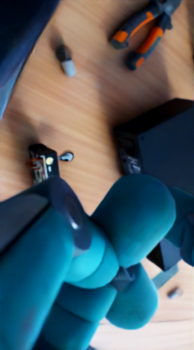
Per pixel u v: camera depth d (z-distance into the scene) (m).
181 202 0.108
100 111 0.470
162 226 0.077
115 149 0.507
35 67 0.395
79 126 0.458
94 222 0.077
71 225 0.060
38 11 0.097
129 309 0.088
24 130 0.414
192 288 0.800
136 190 0.077
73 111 0.445
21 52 0.099
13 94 0.391
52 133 0.438
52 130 0.437
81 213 0.068
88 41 0.423
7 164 0.416
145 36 0.471
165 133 0.452
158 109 0.493
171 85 0.532
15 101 0.395
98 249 0.071
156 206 0.075
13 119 0.401
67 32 0.402
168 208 0.077
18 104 0.398
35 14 0.097
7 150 0.410
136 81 0.489
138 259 0.082
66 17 0.394
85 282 0.074
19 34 0.095
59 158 0.422
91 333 0.081
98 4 0.412
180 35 0.509
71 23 0.401
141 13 0.433
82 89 0.442
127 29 0.425
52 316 0.080
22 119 0.408
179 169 0.494
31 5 0.095
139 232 0.076
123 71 0.470
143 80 0.495
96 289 0.080
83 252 0.061
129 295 0.087
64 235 0.052
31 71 0.394
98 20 0.420
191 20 0.513
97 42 0.431
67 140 0.455
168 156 0.470
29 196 0.054
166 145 0.461
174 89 0.539
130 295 0.087
